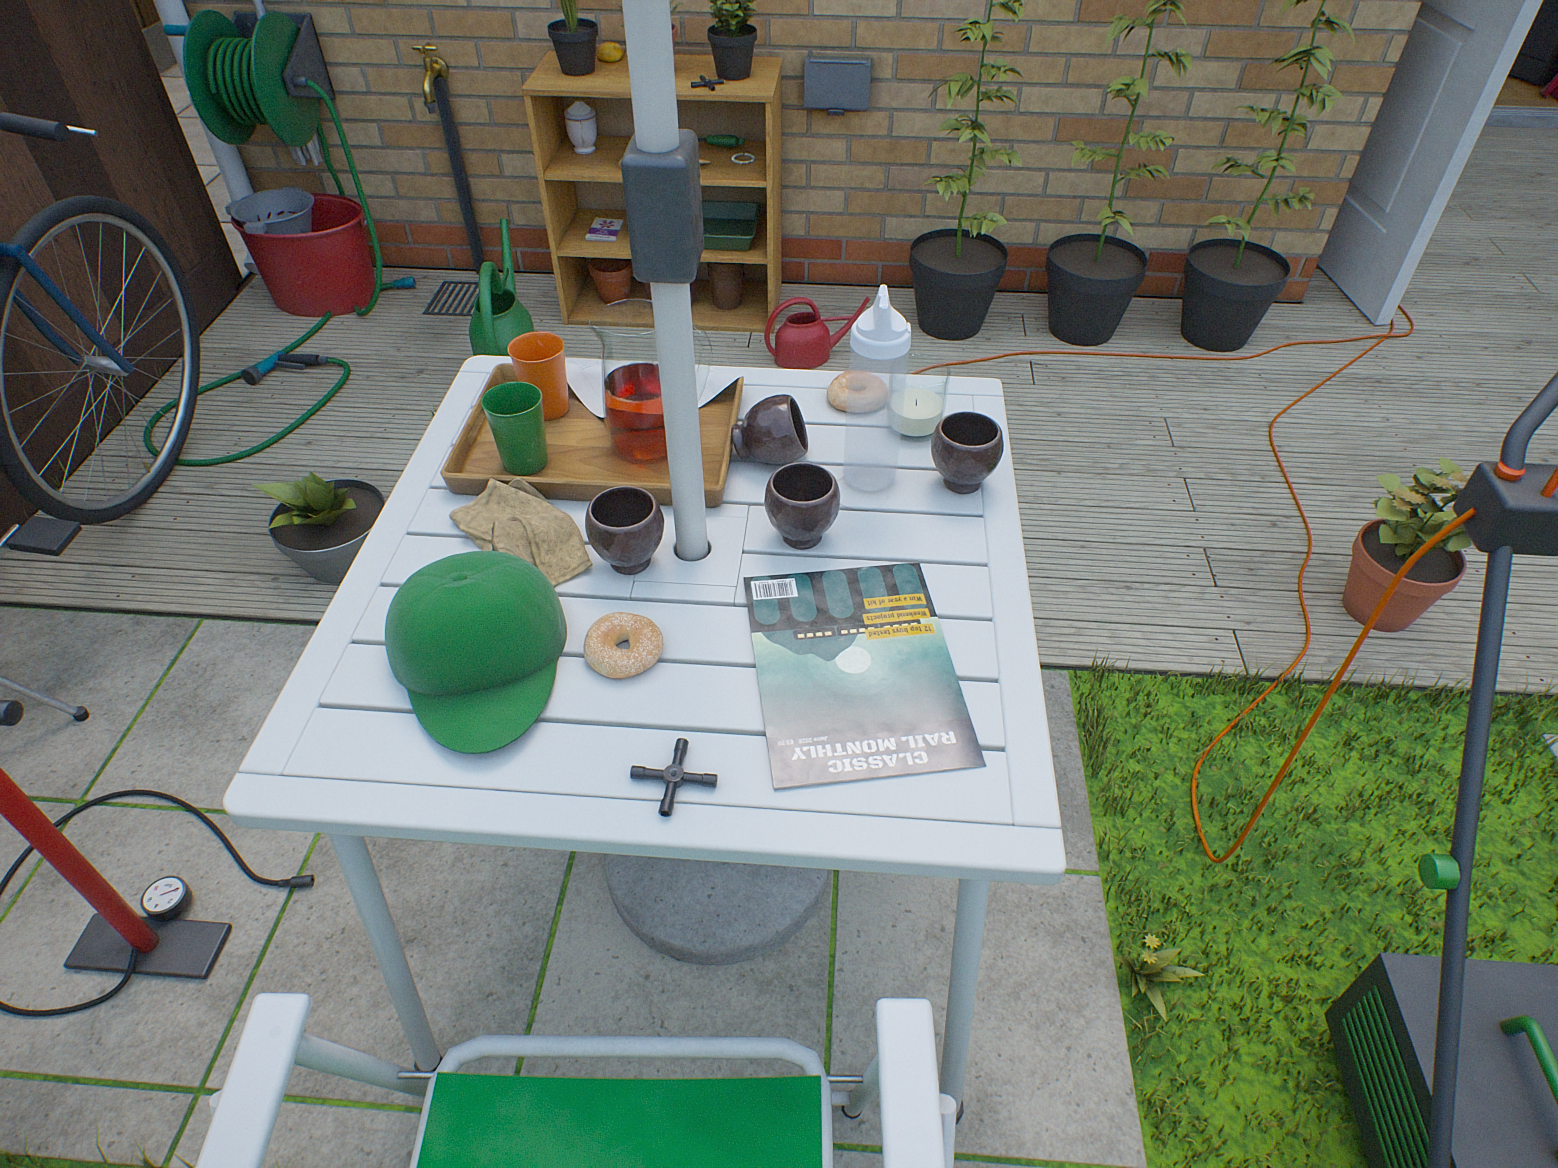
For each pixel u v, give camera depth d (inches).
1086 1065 58.19
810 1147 40.21
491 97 110.88
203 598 84.86
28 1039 59.12
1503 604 42.74
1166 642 81.51
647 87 32.59
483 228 121.66
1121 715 76.40
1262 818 70.02
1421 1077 48.82
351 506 81.82
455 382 57.70
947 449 48.40
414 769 38.88
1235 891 66.10
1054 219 115.43
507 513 48.80
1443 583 76.79
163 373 109.03
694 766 39.00
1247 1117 55.46
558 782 38.47
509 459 50.54
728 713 40.84
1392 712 76.64
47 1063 58.17
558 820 37.24
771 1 101.96
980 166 102.04
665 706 41.09
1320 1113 55.78
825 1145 40.25
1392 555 80.22
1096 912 64.91
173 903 63.51
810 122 110.11
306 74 105.89
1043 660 80.12
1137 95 97.27
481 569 41.30
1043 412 104.21
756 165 105.72
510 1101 41.64
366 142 115.37
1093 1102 56.77
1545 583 86.42
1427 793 71.50
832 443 53.71
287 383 107.73
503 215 120.29
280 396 106.01
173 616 83.95
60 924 64.20
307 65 105.99
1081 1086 57.38
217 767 72.76
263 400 105.48
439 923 64.26
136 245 104.15
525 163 115.65
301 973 61.93
